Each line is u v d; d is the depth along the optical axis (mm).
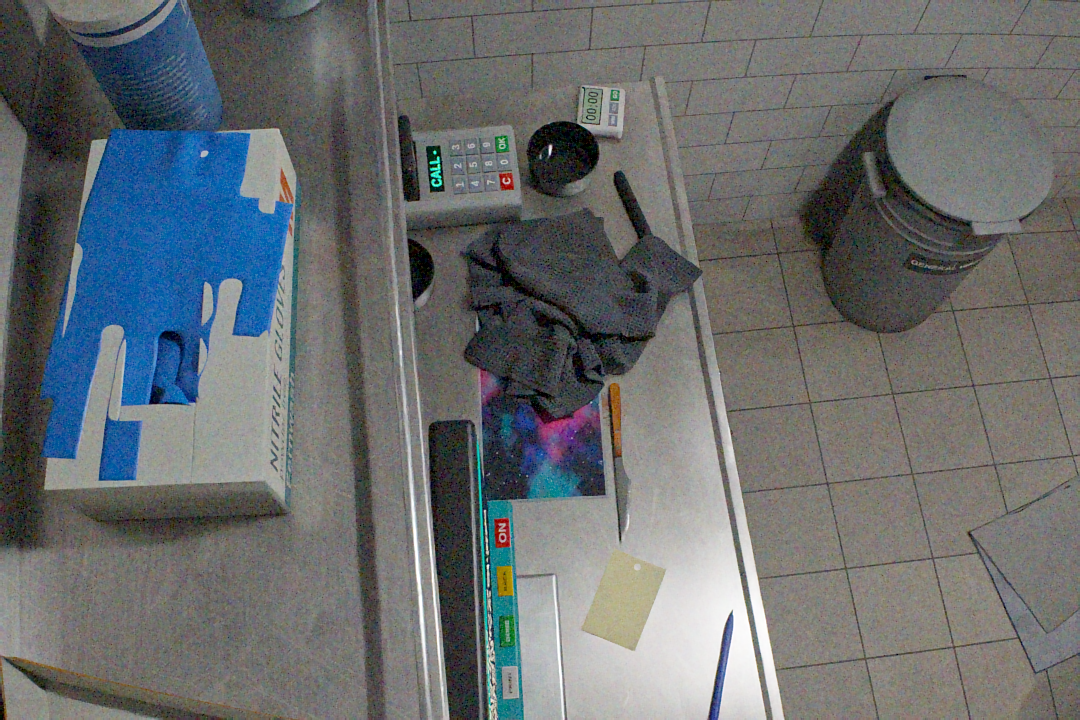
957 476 2206
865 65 1885
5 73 613
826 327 2309
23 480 606
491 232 1321
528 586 1163
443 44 1699
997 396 2272
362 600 594
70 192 674
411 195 1273
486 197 1287
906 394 2264
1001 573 2132
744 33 1763
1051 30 1813
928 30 1798
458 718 768
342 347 645
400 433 588
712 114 1981
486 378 1258
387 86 711
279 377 592
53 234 663
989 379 2285
